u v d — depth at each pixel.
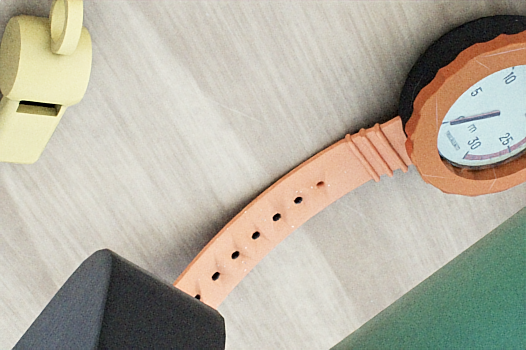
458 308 0.054
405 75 0.502
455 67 0.478
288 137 0.504
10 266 0.501
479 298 0.054
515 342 0.051
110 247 0.510
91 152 0.481
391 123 0.504
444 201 0.548
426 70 0.488
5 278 0.504
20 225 0.491
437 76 0.480
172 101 0.478
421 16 0.488
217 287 0.520
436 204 0.547
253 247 0.521
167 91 0.475
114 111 0.473
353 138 0.508
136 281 0.057
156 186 0.499
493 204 0.557
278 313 0.558
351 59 0.490
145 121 0.480
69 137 0.474
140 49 0.461
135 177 0.494
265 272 0.542
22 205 0.486
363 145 0.510
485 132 0.505
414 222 0.550
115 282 0.056
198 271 0.511
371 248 0.551
